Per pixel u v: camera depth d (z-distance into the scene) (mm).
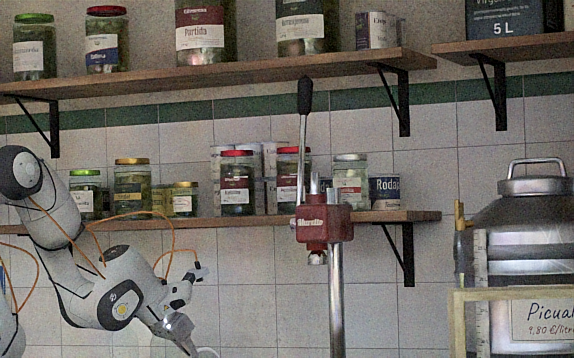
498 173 2957
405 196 3050
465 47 2730
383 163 3071
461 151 2993
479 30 2788
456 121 2997
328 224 2727
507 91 2946
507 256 2548
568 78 2889
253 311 3216
